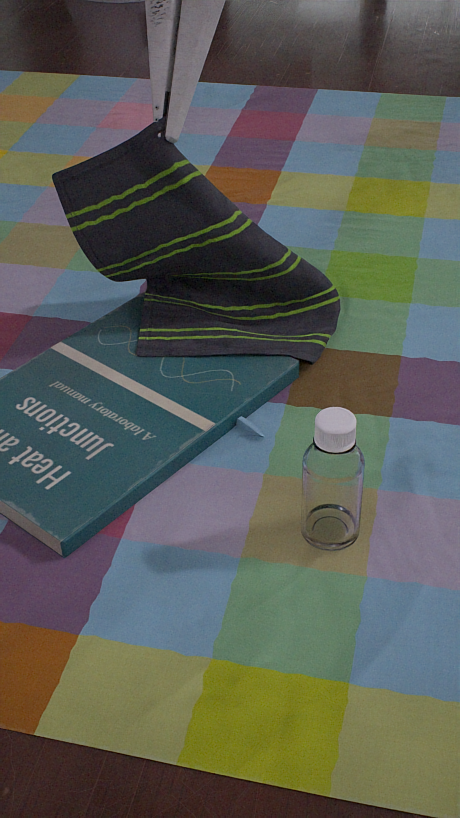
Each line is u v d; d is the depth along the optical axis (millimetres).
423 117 1036
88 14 1348
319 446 521
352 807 440
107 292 784
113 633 519
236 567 552
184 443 614
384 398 667
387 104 1066
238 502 593
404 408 658
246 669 498
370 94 1090
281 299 730
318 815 437
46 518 566
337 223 861
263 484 604
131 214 666
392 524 574
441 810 436
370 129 1016
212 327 709
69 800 447
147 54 1216
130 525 581
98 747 466
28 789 452
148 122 1048
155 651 509
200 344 695
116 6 1372
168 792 448
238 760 459
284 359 680
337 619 521
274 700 484
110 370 677
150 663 503
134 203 660
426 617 520
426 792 443
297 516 582
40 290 790
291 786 448
